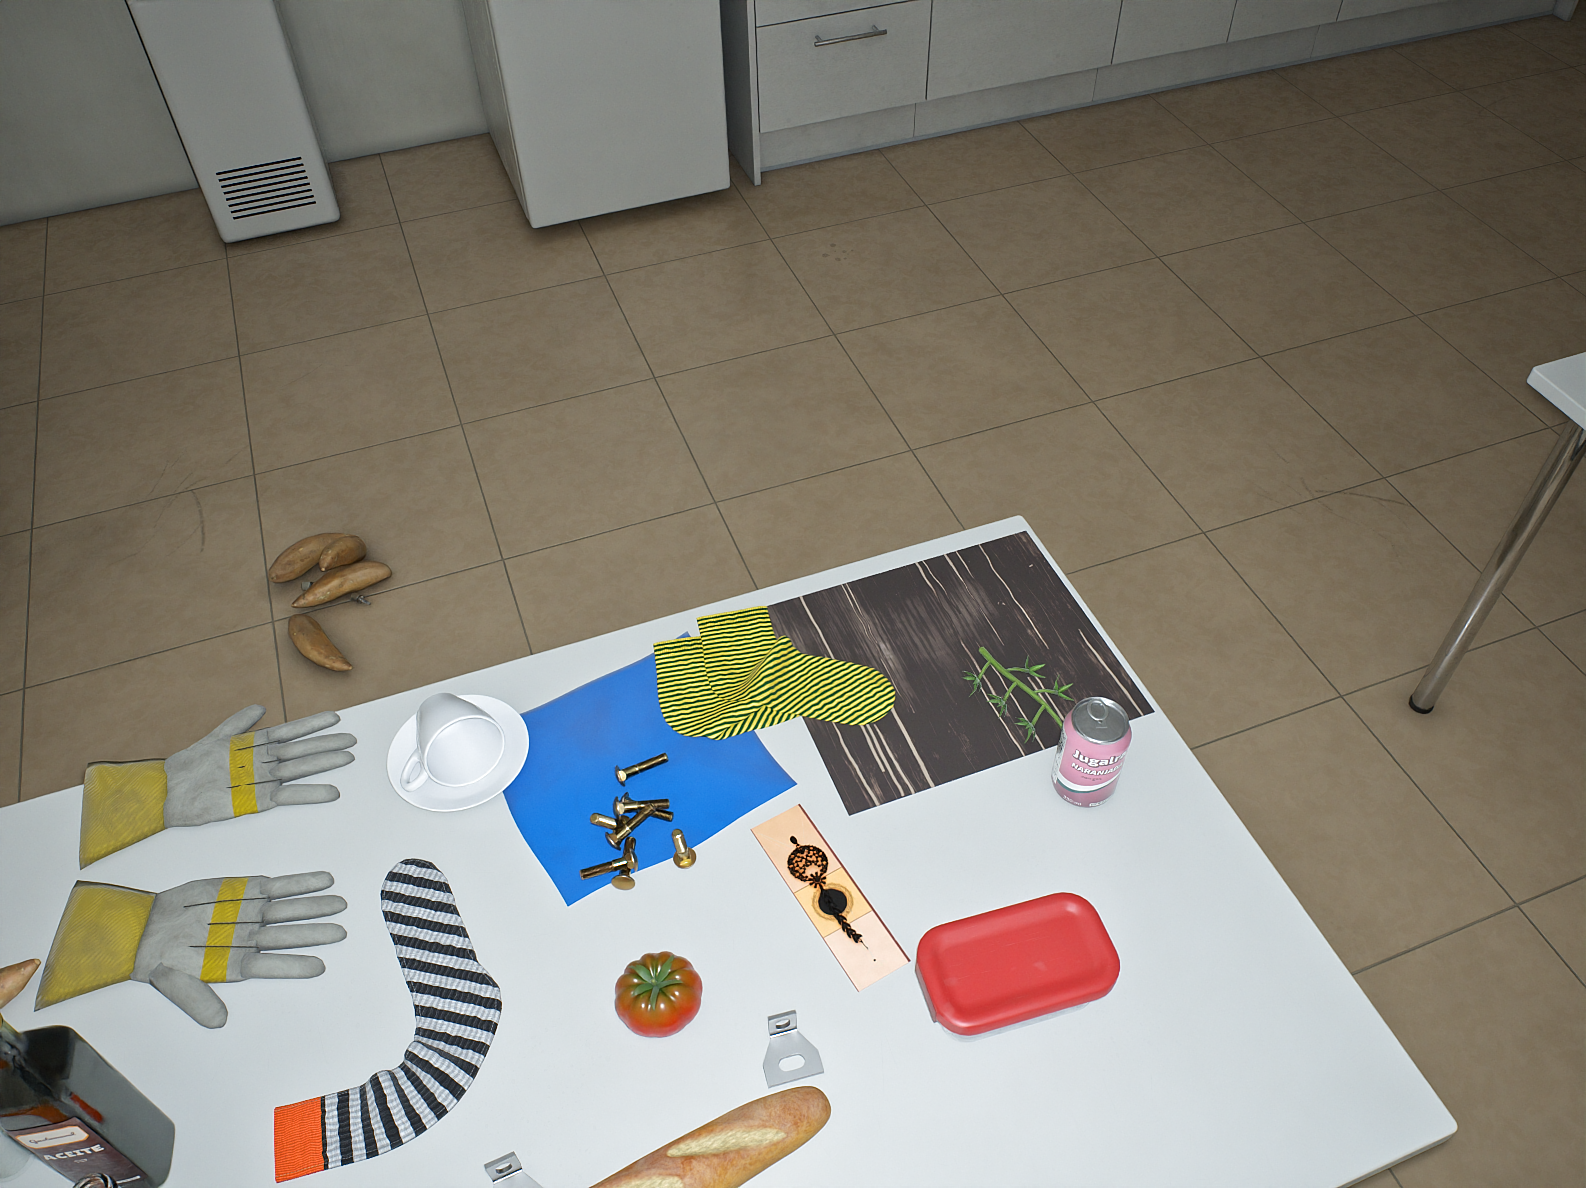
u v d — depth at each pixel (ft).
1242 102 12.410
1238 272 10.418
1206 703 7.417
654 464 8.876
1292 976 3.750
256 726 7.362
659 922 3.889
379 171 11.648
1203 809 4.146
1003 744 4.325
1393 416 9.162
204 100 9.885
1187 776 4.234
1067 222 10.952
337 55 11.128
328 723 4.373
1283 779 7.053
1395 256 10.563
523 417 9.236
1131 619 7.863
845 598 4.786
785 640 4.511
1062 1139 3.439
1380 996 6.189
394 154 11.858
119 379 9.588
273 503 8.642
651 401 9.347
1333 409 9.220
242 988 3.753
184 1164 3.411
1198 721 7.329
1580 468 8.769
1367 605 7.925
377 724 4.409
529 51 9.637
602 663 4.586
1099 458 8.878
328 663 7.544
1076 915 3.664
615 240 10.820
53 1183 3.378
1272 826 6.848
